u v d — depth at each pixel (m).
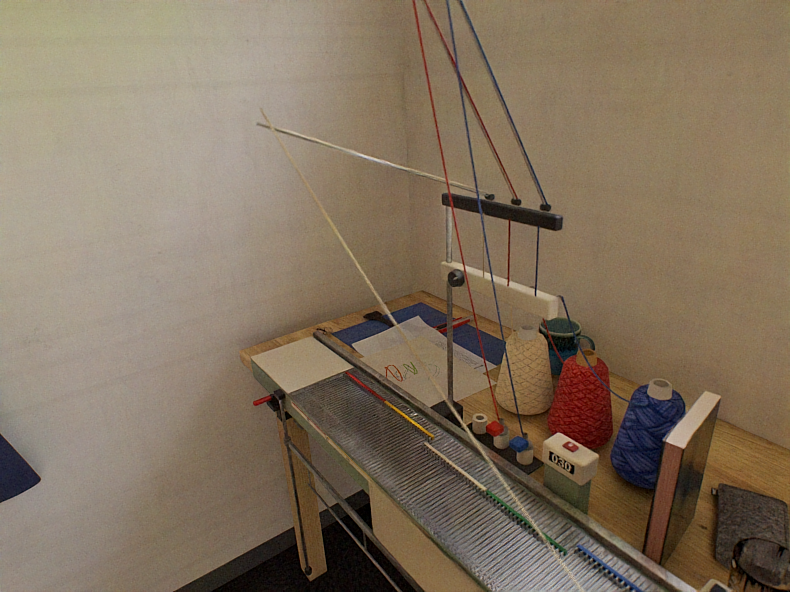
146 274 1.195
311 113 1.322
